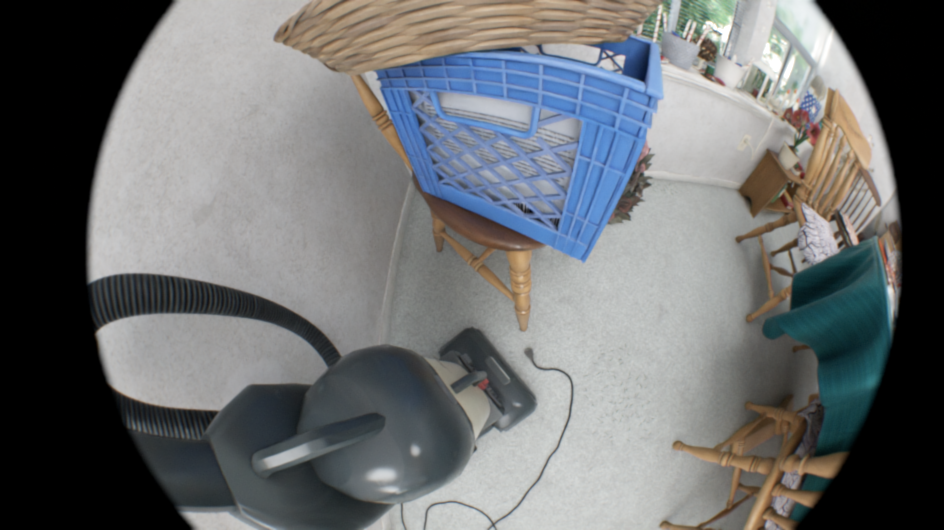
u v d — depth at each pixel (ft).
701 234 2.791
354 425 0.432
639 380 2.050
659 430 1.715
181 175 0.360
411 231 3.223
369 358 0.683
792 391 1.164
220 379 0.523
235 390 0.600
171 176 0.294
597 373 2.165
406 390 0.638
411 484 0.441
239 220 0.814
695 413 1.694
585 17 0.432
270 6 0.425
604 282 2.637
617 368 2.156
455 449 0.581
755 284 2.256
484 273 2.234
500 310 2.604
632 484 1.444
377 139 2.428
